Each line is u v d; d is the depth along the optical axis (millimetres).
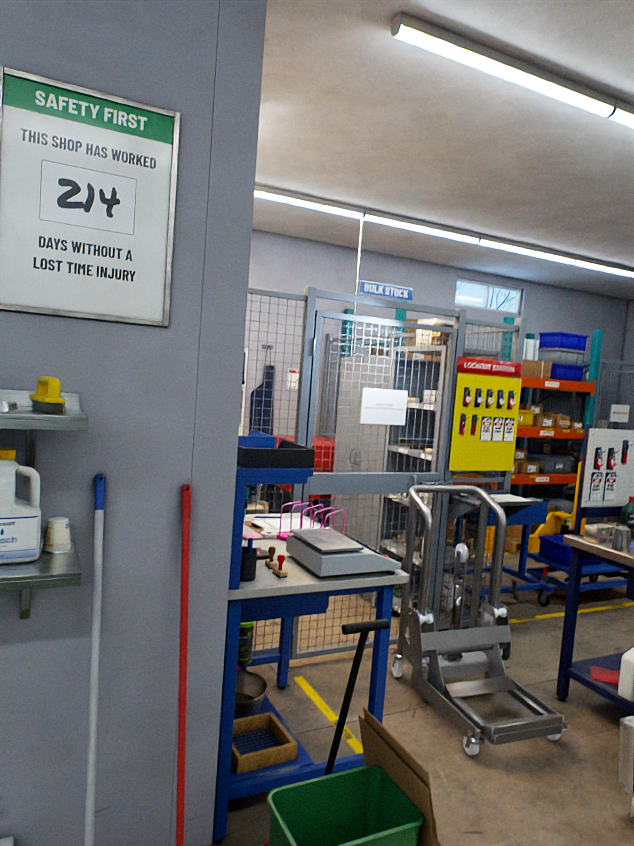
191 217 1728
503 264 6670
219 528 1858
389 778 1738
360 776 1766
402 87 2889
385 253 6560
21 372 1578
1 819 1666
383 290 6623
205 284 1765
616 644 4069
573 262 6028
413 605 4115
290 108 3204
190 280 1745
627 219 4699
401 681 3337
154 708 1825
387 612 2296
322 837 1720
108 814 1796
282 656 3132
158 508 1770
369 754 1847
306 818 1694
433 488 3379
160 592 1798
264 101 3145
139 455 1731
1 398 1560
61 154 1563
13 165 1519
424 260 6770
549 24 2315
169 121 1671
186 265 1735
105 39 1586
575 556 3195
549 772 2626
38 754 1692
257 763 2205
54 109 1546
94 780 1627
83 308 1623
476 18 2312
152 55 1640
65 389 1628
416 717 2984
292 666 3416
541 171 3832
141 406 1720
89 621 1716
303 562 2254
